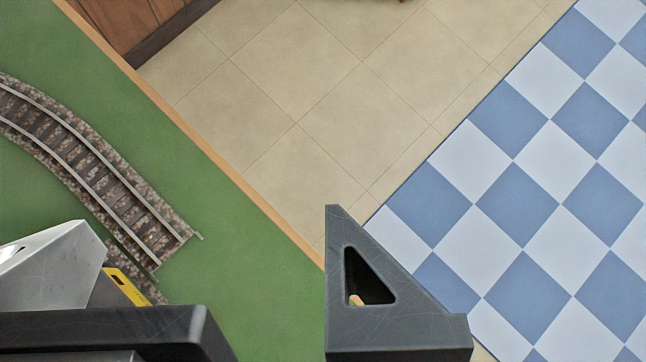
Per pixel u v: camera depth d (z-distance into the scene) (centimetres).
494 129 138.8
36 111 52.4
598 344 126.7
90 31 55.7
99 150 51.9
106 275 40.6
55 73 54.1
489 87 142.5
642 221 135.8
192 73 136.2
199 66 136.8
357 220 130.0
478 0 149.3
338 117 136.5
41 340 7.6
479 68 143.8
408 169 134.6
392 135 136.6
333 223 12.1
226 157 131.2
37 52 54.5
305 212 129.4
